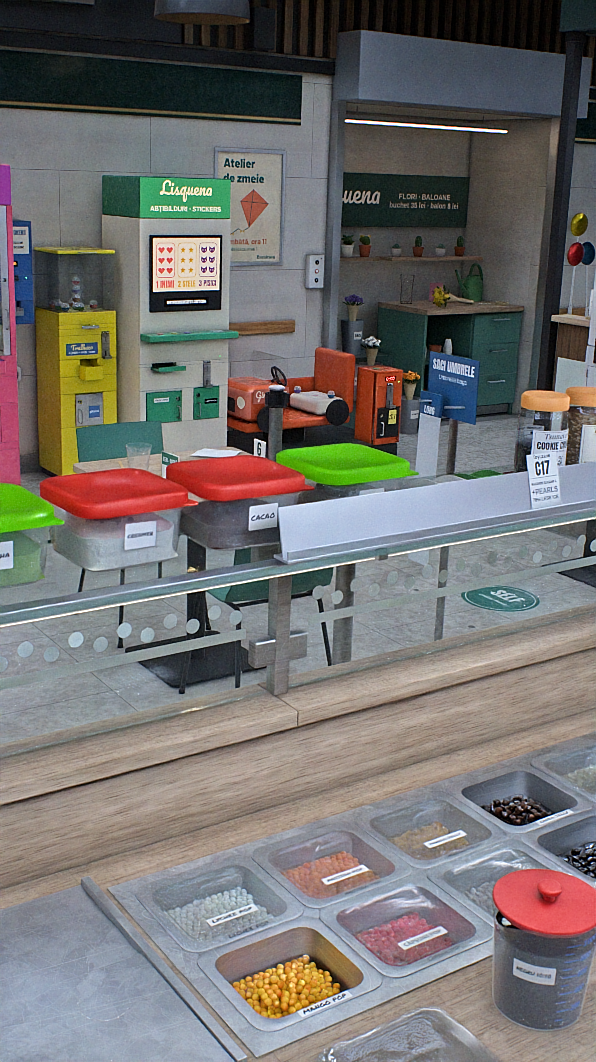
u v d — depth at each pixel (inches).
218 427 290.21
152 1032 50.16
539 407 69.78
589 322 237.24
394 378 300.14
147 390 276.85
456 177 377.70
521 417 378.15
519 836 67.30
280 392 201.99
